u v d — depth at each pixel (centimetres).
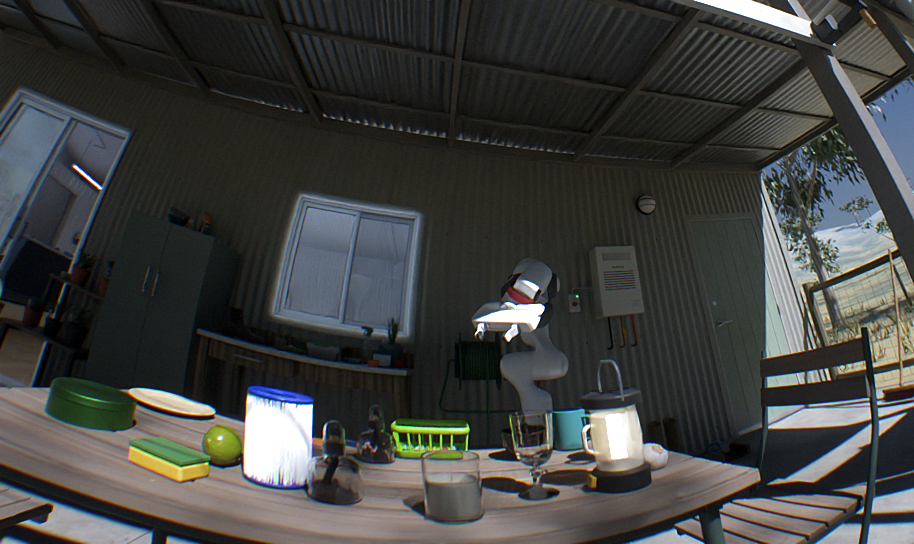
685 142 349.4
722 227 359.4
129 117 155.5
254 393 25.6
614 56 232.1
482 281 239.4
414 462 43.3
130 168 138.3
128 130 149.4
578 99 267.1
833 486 50.3
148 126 163.9
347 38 187.1
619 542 86.6
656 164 376.7
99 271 84.6
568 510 29.3
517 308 85.4
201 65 184.2
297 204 208.1
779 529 39.8
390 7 176.5
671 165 381.7
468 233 259.9
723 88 275.3
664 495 32.1
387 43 199.7
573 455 55.0
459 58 202.6
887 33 189.8
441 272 230.7
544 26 203.7
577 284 266.4
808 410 233.9
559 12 194.4
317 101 242.3
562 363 109.5
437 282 224.0
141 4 122.3
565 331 237.9
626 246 289.2
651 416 210.2
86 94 131.8
